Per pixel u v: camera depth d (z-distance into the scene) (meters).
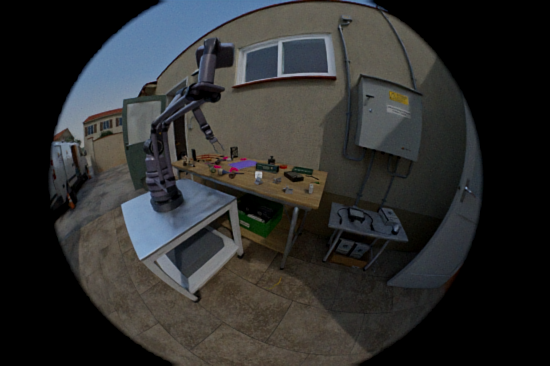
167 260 0.627
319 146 0.966
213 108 1.338
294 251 1.058
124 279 0.387
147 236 0.358
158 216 0.489
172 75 1.542
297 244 1.139
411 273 0.347
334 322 0.367
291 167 1.038
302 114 0.933
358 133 0.689
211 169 0.842
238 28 0.723
